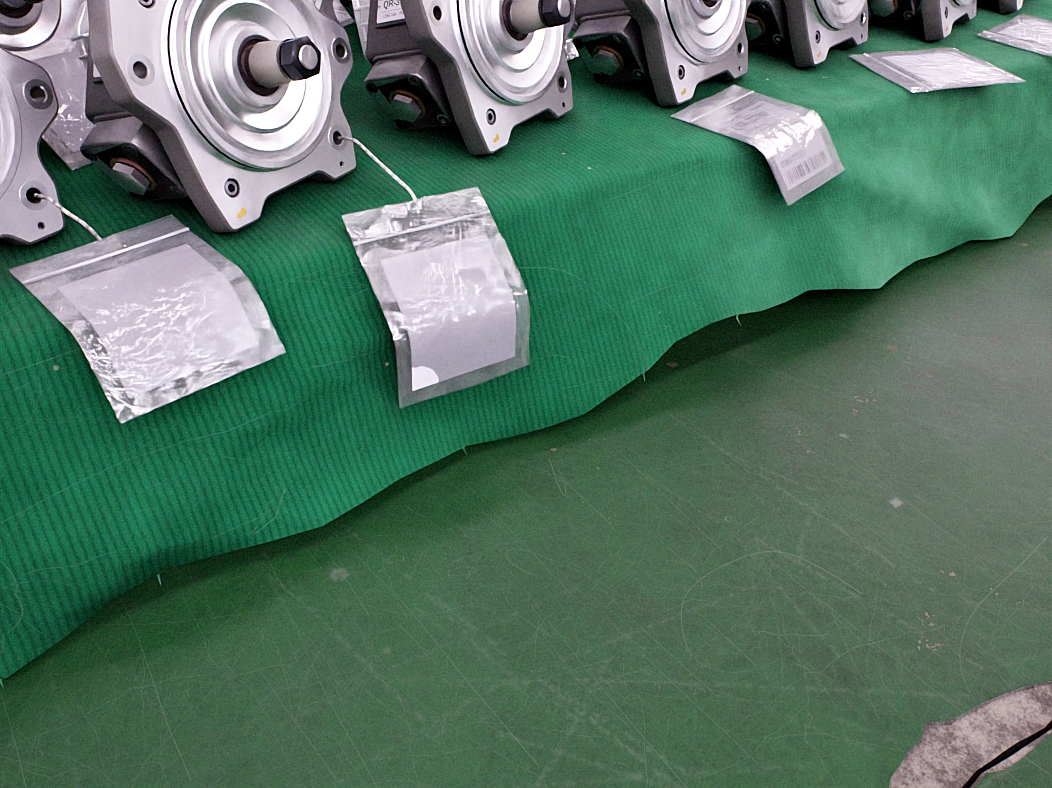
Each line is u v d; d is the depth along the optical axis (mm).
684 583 587
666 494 650
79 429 517
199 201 570
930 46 996
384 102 708
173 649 527
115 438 527
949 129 922
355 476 605
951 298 884
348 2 866
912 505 655
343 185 655
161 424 539
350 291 591
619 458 677
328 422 595
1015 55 988
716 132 772
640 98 825
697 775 484
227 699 504
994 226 965
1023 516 653
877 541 625
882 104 861
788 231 795
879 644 558
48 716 490
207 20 549
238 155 566
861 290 887
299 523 574
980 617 579
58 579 505
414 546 599
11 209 544
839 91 869
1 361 492
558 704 513
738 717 513
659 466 673
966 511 653
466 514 624
